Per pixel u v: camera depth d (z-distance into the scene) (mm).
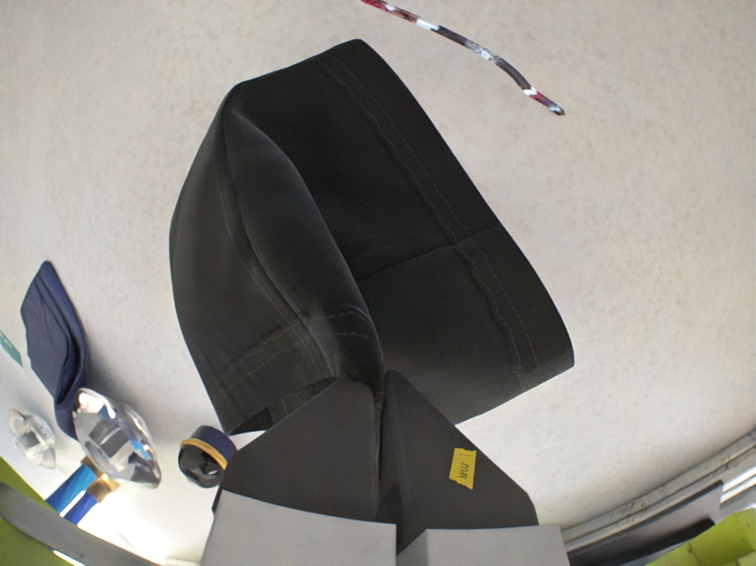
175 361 208
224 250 111
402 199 142
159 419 234
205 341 131
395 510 54
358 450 62
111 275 197
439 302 119
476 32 126
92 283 203
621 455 182
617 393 168
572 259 151
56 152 175
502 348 116
